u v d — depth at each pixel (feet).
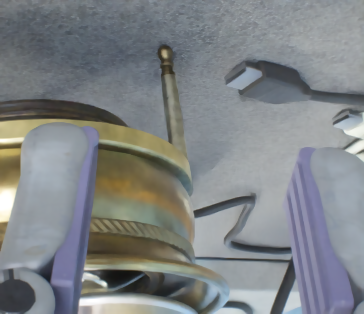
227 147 1.551
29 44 1.128
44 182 0.442
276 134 1.523
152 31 1.137
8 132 0.909
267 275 2.456
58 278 0.399
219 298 1.054
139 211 0.941
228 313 2.655
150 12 1.092
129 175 0.945
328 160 0.480
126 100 1.320
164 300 1.046
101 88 1.272
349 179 0.472
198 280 1.028
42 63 1.180
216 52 1.213
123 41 1.152
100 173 0.922
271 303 2.594
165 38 1.158
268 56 1.244
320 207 0.458
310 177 0.475
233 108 1.397
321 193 0.465
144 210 0.946
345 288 0.418
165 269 0.886
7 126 0.912
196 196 1.781
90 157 0.463
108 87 1.271
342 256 0.431
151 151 0.983
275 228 2.074
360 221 0.453
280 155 1.622
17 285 0.386
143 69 1.233
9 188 0.887
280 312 1.286
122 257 0.855
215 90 1.326
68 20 1.086
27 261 0.402
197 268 0.925
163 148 1.006
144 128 1.426
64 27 1.100
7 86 1.229
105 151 0.948
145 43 1.164
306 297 0.455
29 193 0.437
